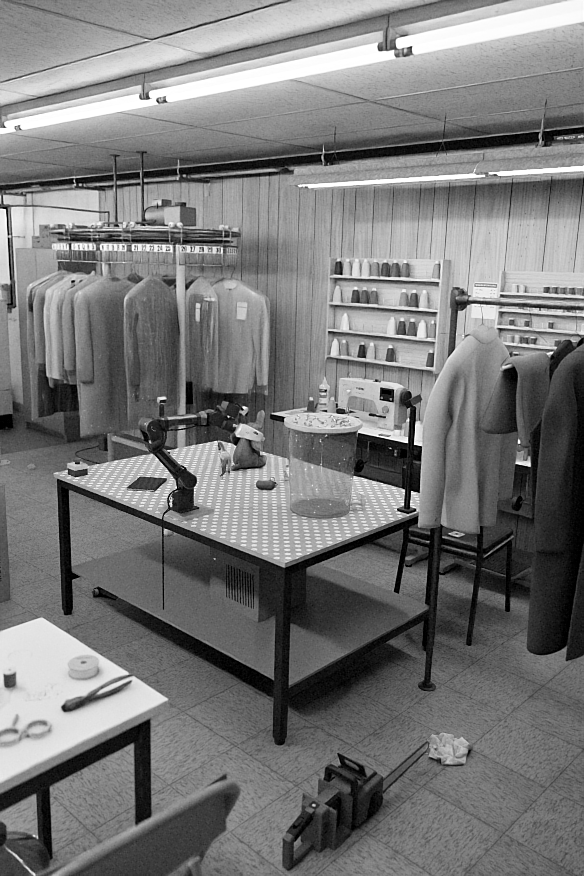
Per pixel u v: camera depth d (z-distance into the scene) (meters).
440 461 2.740
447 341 4.725
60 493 3.655
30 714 1.709
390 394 4.589
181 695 3.126
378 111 3.759
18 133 4.775
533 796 2.592
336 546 2.844
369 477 5.306
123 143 5.046
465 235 4.540
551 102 3.472
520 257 4.324
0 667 1.899
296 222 5.437
